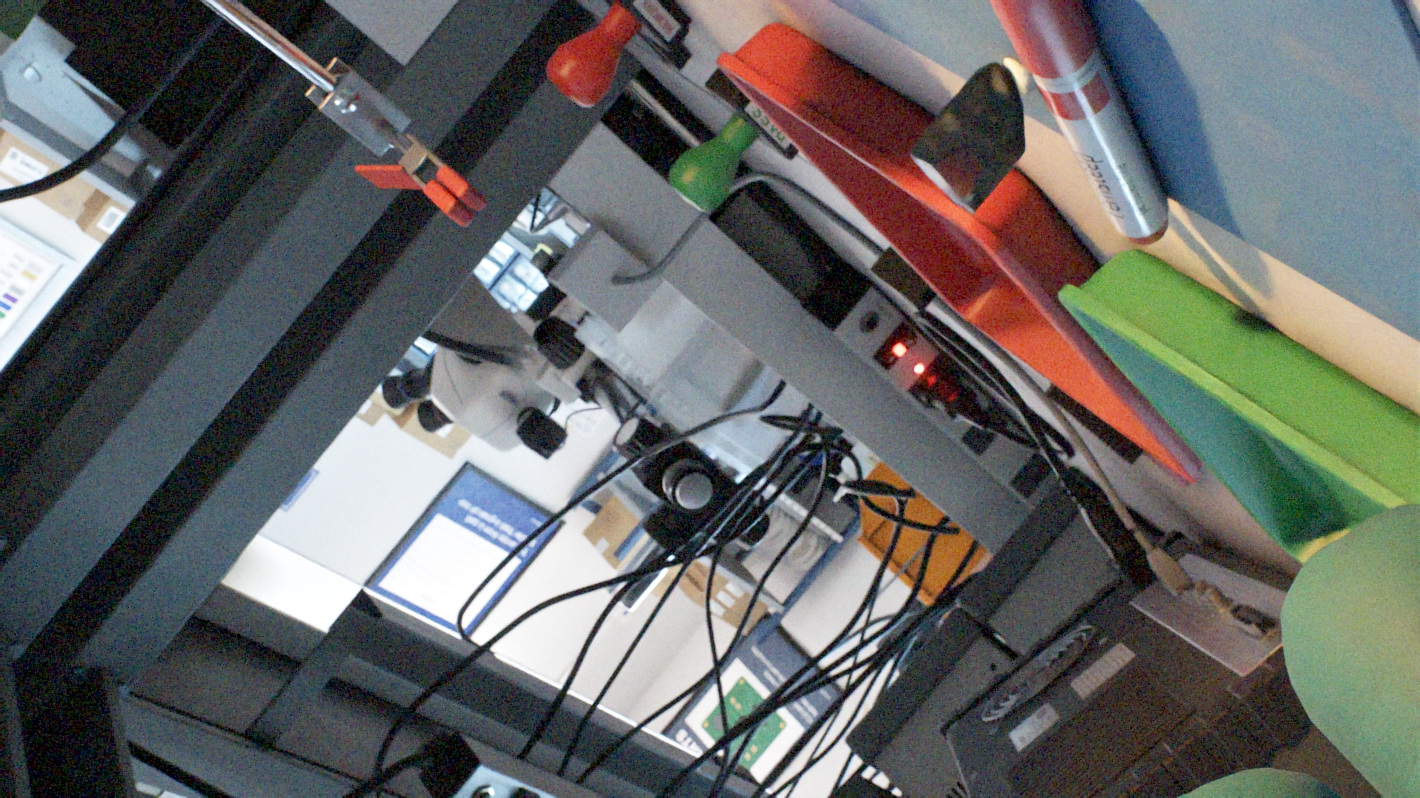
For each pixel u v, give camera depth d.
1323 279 0.369
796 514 6.386
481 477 5.890
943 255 0.704
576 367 2.185
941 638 1.396
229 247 1.031
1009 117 0.399
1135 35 0.318
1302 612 0.140
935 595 1.951
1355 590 0.136
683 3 0.724
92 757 1.065
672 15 0.738
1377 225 0.312
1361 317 0.382
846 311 1.251
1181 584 0.996
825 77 0.561
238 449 1.079
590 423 6.056
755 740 6.551
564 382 2.194
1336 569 0.138
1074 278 0.543
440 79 1.025
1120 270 0.479
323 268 1.044
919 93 0.525
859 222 0.971
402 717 1.417
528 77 1.076
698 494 1.822
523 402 2.279
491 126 1.076
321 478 5.542
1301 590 0.141
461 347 1.347
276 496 1.106
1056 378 0.694
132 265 1.079
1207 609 0.924
